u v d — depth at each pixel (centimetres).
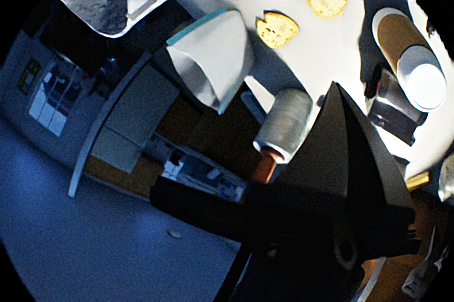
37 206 59.7
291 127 22.9
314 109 26.0
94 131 146.6
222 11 14.5
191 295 122.5
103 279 71.7
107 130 168.3
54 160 148.5
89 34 128.1
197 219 6.7
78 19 44.1
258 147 28.2
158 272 135.0
